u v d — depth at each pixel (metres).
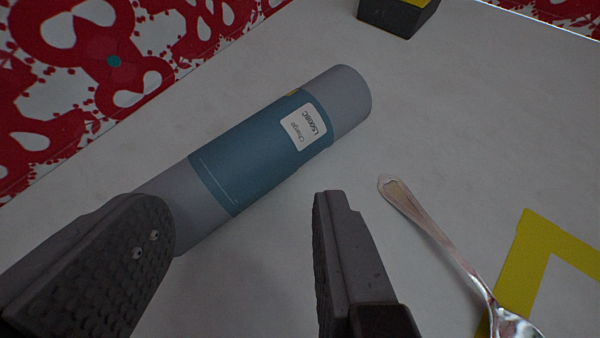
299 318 0.129
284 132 0.131
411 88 0.205
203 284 0.139
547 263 0.136
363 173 0.168
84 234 0.060
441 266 0.138
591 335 0.120
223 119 0.197
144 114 0.202
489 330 0.116
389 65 0.219
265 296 0.135
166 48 0.195
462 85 0.204
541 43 0.226
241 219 0.156
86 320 0.056
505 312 0.119
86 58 0.157
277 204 0.160
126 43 0.170
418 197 0.159
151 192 0.115
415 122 0.188
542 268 0.135
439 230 0.137
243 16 0.236
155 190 0.116
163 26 0.183
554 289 0.130
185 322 0.130
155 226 0.085
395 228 0.150
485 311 0.127
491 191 0.159
